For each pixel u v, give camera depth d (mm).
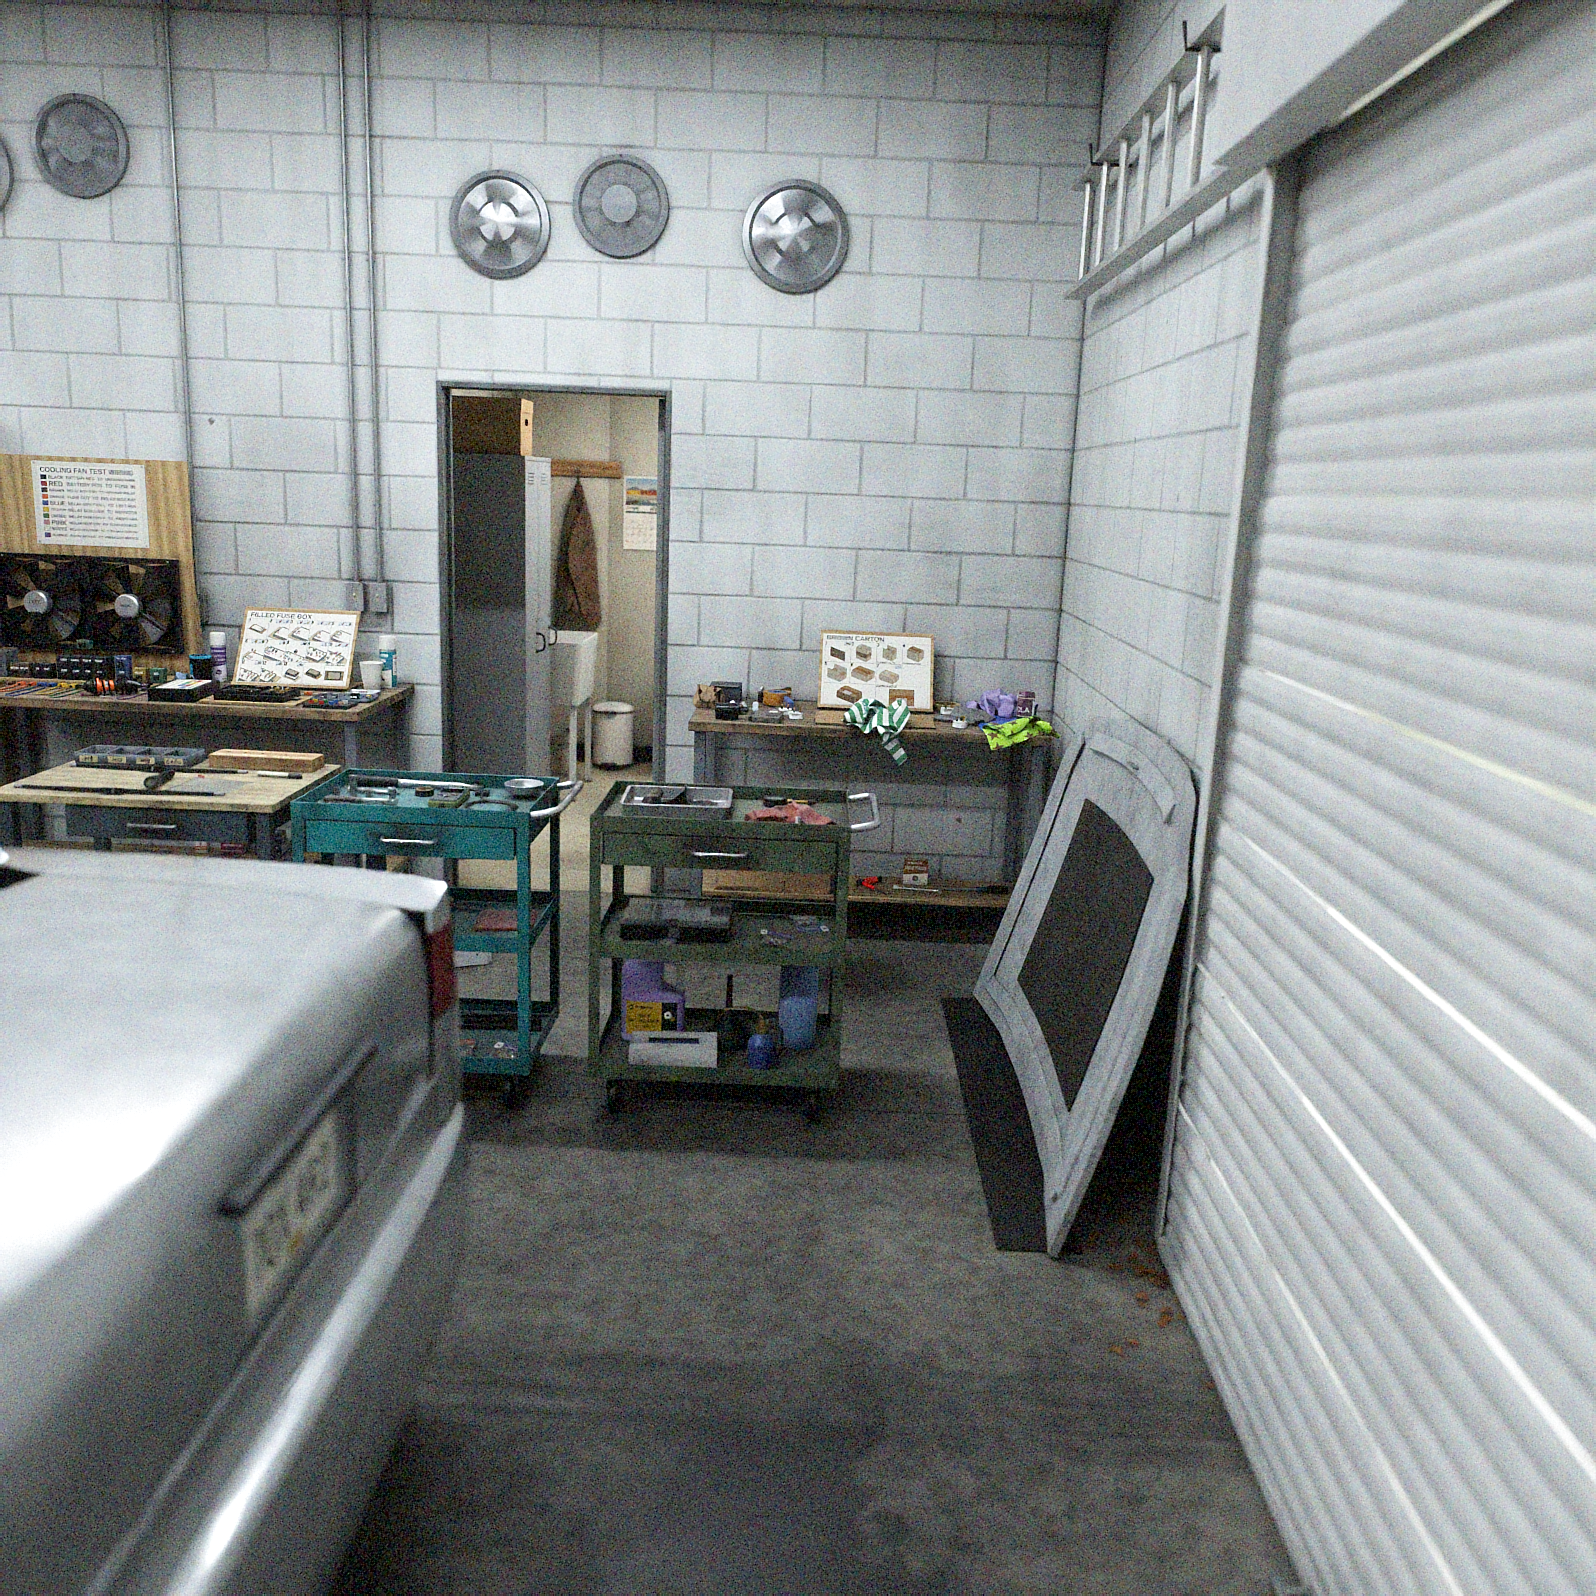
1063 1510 2393
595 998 3689
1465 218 2043
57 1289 1227
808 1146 3673
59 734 5587
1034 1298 3021
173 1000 1776
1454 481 2008
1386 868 2155
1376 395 2309
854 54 4997
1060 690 5367
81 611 5247
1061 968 3977
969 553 5383
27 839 5592
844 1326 2891
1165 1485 2464
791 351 5225
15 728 5585
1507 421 1859
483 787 3973
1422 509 2099
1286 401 2767
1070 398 5249
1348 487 2415
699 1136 3704
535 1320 2867
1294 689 2607
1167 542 3793
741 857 3562
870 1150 3666
